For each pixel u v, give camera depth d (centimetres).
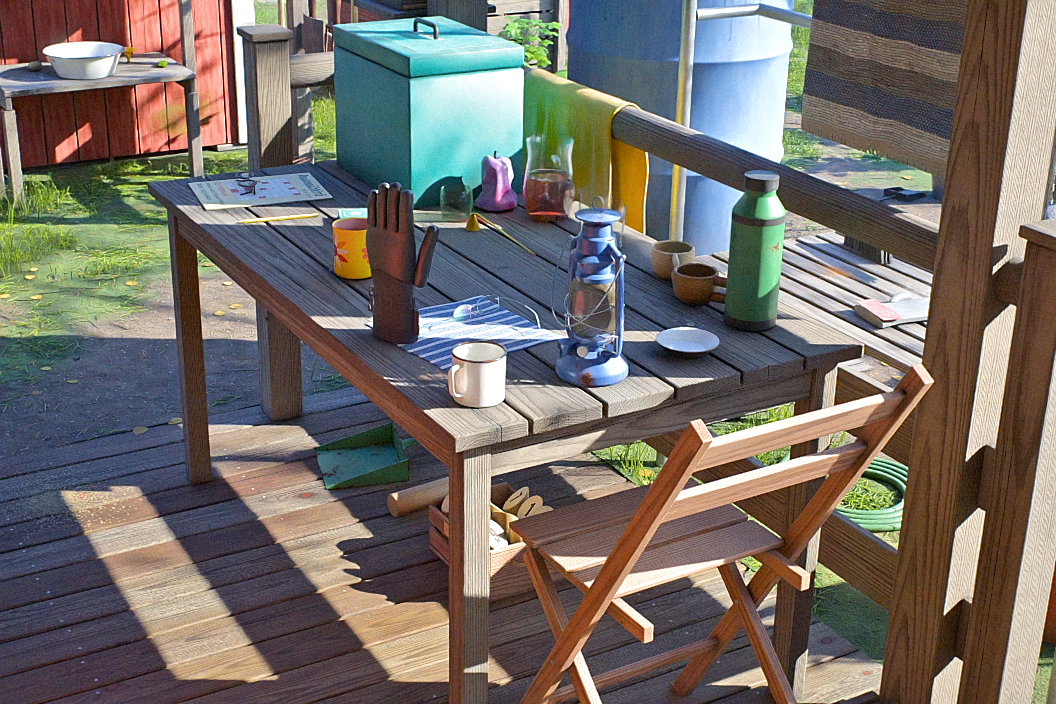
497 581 329.3
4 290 500.5
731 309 274.2
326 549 349.9
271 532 356.7
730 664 310.3
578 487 380.5
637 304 286.0
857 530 295.8
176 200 341.2
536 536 260.1
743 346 267.8
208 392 429.8
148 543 350.9
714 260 374.0
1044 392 243.4
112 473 382.7
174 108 647.3
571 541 258.8
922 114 285.5
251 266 301.5
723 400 262.6
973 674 269.2
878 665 311.0
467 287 292.8
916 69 285.0
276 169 365.9
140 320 480.0
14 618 320.9
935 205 609.9
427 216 333.8
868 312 337.2
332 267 301.9
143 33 630.0
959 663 280.1
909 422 277.1
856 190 628.1
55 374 438.8
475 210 338.5
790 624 290.6
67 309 485.6
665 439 349.3
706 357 262.8
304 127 634.2
